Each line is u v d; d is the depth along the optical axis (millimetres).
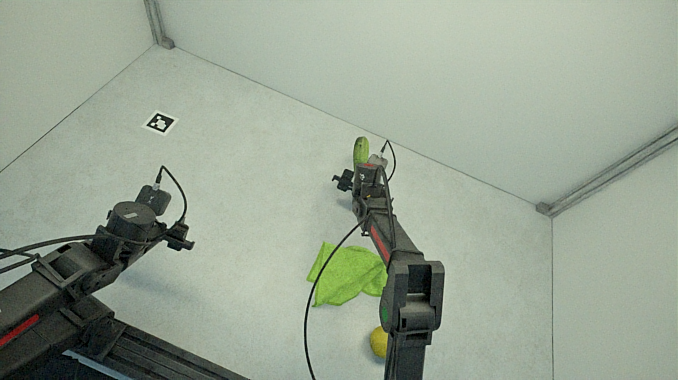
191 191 937
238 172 999
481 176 1170
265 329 799
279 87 1181
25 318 438
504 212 1135
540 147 1001
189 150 1001
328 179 1053
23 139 877
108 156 938
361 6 868
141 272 805
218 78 1170
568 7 718
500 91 912
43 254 781
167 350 703
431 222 1052
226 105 1117
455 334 889
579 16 723
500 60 850
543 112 915
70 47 894
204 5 1031
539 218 1154
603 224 940
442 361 847
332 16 916
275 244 910
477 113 988
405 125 1115
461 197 1129
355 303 875
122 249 550
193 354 709
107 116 1002
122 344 692
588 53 771
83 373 1415
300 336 807
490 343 896
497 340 904
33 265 471
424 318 543
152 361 688
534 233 1116
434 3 803
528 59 825
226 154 1021
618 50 746
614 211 923
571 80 828
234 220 920
